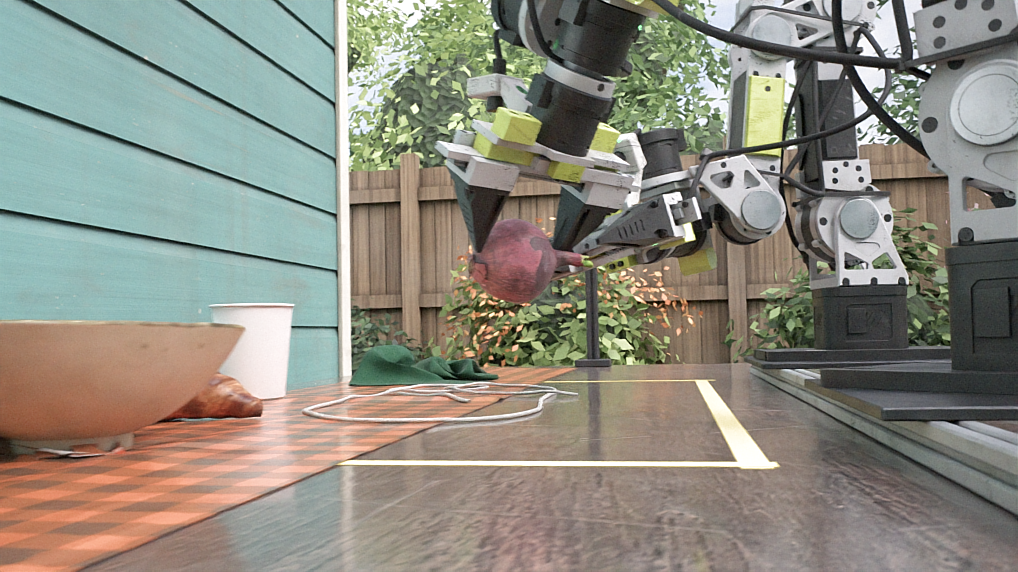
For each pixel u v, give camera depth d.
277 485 0.372
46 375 0.428
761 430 0.543
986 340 0.467
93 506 0.332
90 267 1.104
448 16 7.482
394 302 5.301
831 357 0.926
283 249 1.670
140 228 1.213
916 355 0.915
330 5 1.946
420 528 0.288
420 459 0.447
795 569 0.229
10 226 0.972
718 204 0.983
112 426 0.467
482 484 0.369
